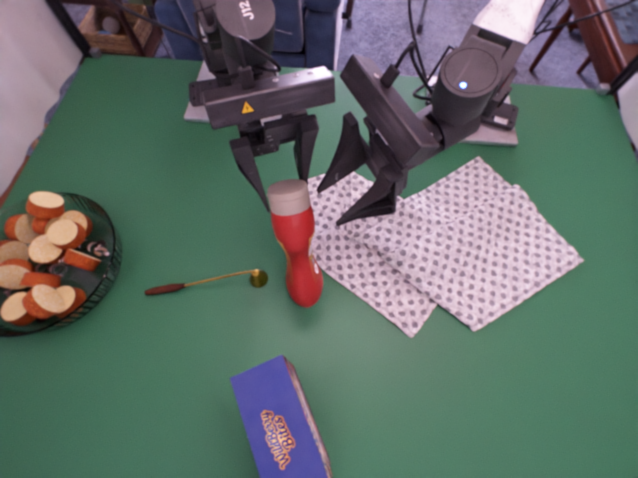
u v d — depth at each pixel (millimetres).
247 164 396
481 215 643
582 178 701
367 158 443
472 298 587
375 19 2195
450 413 519
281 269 615
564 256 623
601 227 654
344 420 515
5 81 666
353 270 611
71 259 563
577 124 763
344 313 583
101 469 487
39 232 601
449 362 550
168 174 701
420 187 691
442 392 531
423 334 568
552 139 744
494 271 612
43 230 596
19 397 526
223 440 503
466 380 539
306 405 442
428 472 487
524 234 643
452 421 515
